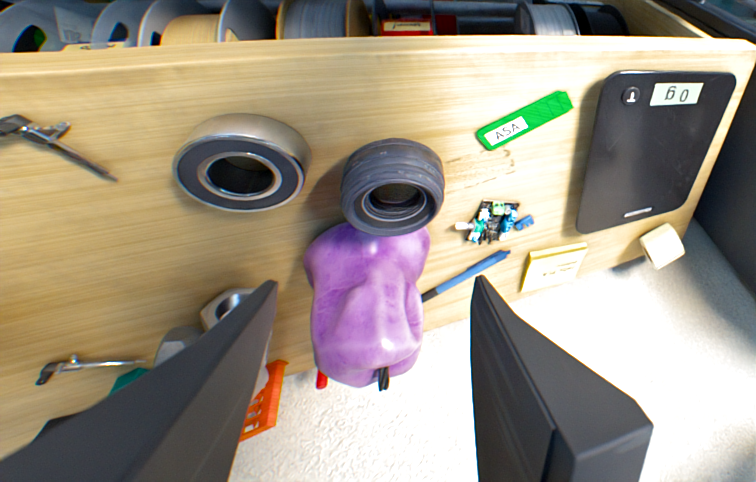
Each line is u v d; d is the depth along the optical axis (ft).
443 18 2.078
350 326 0.663
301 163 0.633
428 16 2.032
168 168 0.564
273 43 0.602
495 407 0.280
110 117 0.476
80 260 0.554
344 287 0.727
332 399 1.091
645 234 1.671
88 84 0.440
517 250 1.252
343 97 0.667
